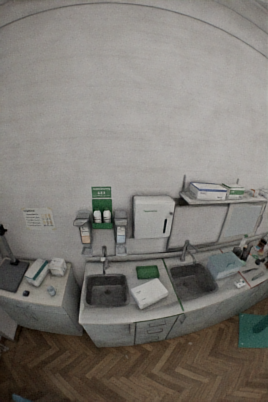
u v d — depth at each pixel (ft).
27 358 2.312
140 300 3.040
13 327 2.997
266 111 3.533
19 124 2.586
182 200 4.025
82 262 4.374
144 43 2.410
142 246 4.520
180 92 3.040
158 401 1.825
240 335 3.824
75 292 4.278
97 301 3.454
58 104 2.662
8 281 2.898
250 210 4.858
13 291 2.689
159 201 3.552
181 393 2.055
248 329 3.976
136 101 2.982
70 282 3.963
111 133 3.166
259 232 5.655
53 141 2.956
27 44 1.745
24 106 2.455
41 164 3.081
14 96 2.271
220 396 1.598
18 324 3.337
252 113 3.501
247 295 3.785
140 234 3.702
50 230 3.759
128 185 3.706
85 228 3.607
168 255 4.789
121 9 1.846
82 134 3.046
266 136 3.882
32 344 2.950
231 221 4.827
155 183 3.817
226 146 3.775
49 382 1.798
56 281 3.517
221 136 3.638
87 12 1.726
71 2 1.388
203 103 3.220
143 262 4.527
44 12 1.357
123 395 2.017
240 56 2.719
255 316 4.479
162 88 2.947
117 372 2.848
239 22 1.918
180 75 2.865
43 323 3.240
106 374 2.715
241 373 2.236
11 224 3.438
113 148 3.303
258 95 3.286
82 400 1.544
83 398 1.632
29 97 2.405
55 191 3.398
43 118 2.698
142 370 2.995
